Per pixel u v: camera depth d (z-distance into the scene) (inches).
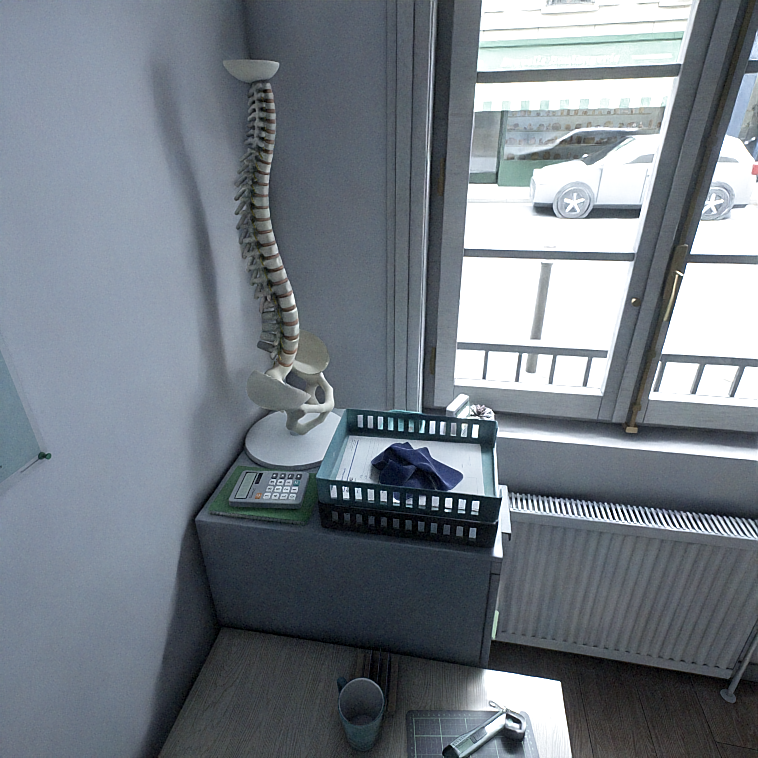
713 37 41.96
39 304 25.02
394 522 39.22
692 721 65.89
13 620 25.01
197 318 39.78
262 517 39.85
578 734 64.44
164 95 33.80
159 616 37.67
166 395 36.31
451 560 37.44
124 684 34.19
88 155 27.54
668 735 64.44
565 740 37.42
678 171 46.61
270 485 42.03
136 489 33.69
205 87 38.77
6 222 23.01
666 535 56.61
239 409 48.70
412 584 39.35
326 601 42.08
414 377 57.50
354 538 38.22
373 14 42.78
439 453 42.92
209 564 42.48
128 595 33.78
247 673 41.96
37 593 26.30
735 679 66.80
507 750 36.75
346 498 38.19
